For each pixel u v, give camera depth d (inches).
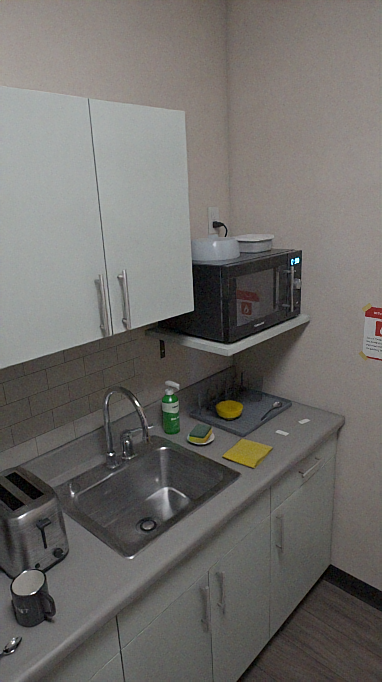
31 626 41.25
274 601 72.10
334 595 85.58
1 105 38.69
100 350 66.44
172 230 55.78
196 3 68.48
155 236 53.94
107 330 49.52
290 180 73.01
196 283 63.66
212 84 73.87
